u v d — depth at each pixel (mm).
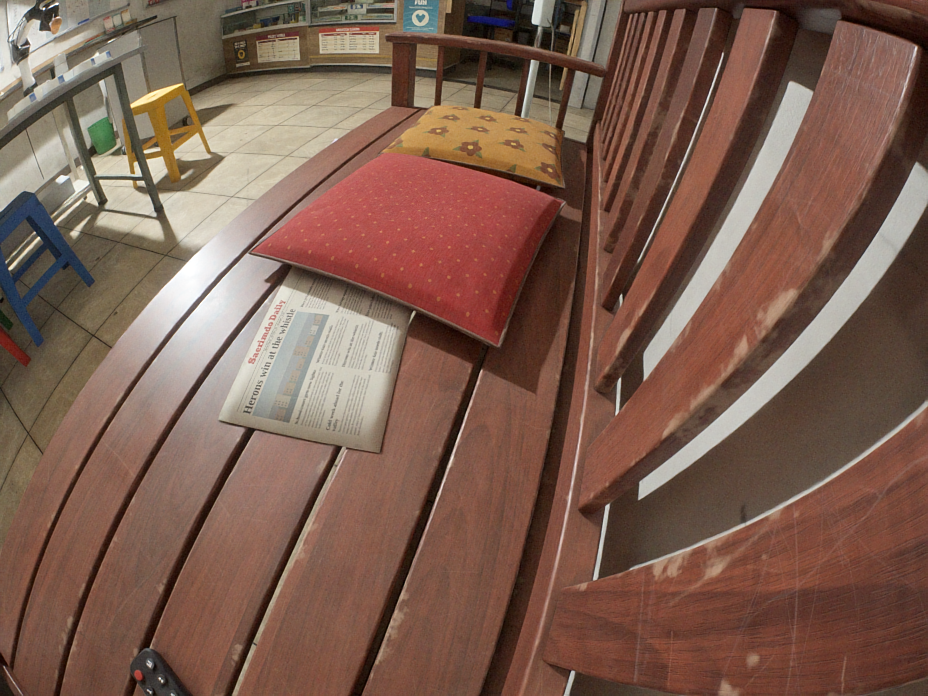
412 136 752
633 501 310
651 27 380
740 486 170
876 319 92
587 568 245
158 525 296
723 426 208
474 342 481
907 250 71
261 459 361
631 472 204
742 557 83
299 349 447
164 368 411
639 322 266
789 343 104
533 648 209
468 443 398
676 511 231
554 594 233
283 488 347
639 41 475
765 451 157
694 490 218
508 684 215
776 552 70
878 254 90
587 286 485
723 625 76
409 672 256
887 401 79
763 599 66
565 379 482
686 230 202
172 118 1772
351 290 515
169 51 1451
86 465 311
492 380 449
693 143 352
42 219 689
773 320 103
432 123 790
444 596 302
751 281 121
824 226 77
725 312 139
